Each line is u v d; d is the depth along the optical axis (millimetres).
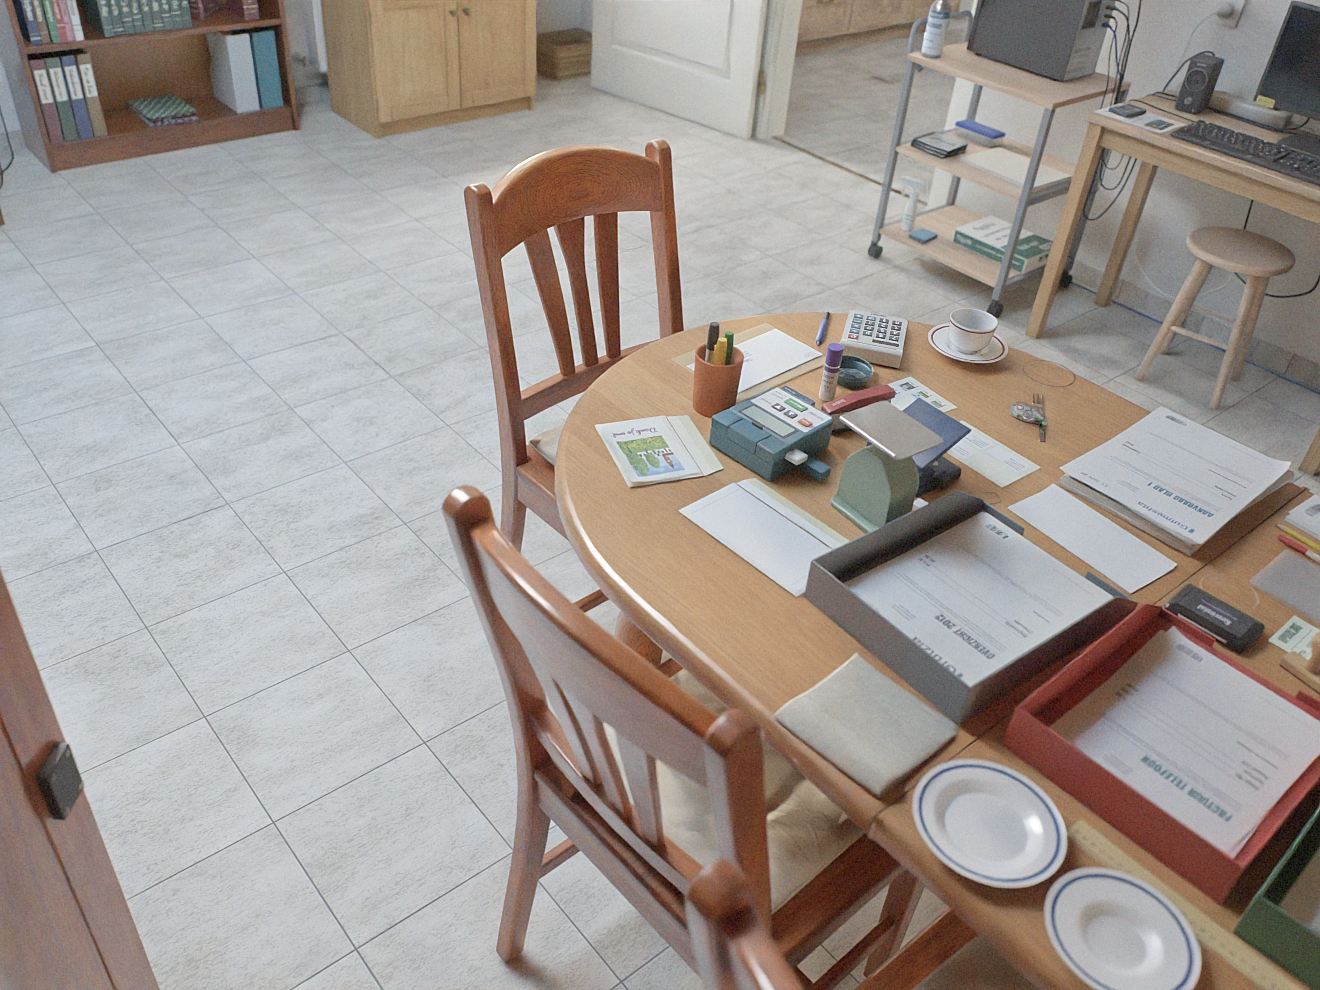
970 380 1869
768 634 1344
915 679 1279
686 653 1318
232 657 2276
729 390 1692
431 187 4299
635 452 1622
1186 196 3622
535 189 1982
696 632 1338
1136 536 1553
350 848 1938
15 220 3818
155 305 3415
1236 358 3465
